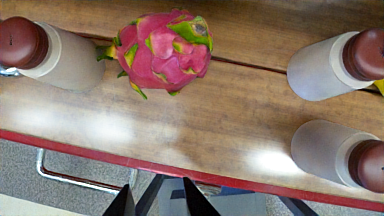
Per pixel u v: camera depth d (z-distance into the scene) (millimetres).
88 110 282
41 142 297
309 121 274
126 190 77
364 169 170
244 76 279
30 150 1103
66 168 1101
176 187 944
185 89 280
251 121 279
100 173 1098
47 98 283
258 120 279
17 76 272
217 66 280
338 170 197
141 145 281
